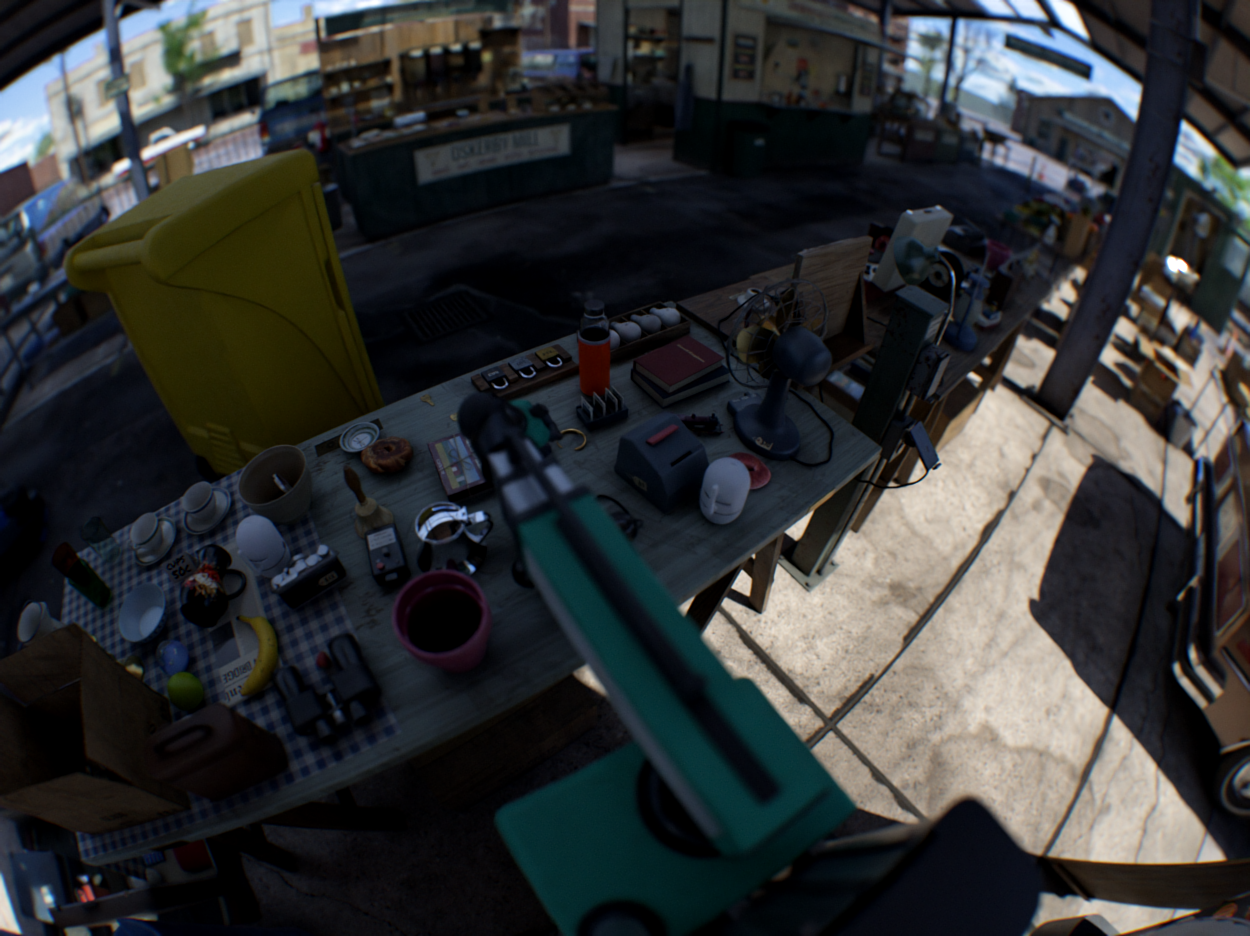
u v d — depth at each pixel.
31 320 2.750
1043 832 0.859
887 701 1.333
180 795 0.478
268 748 0.546
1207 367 3.194
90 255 0.992
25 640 0.459
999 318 1.535
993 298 1.666
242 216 1.141
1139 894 0.338
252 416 1.450
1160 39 0.769
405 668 0.727
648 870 0.400
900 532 1.820
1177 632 0.964
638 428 0.972
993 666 1.356
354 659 0.688
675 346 1.264
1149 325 3.410
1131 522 1.731
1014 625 1.458
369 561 0.872
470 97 5.147
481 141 3.923
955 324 1.422
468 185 4.134
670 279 3.322
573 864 0.406
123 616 0.678
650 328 1.356
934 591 1.612
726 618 1.597
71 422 2.326
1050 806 0.918
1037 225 2.992
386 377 2.546
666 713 0.395
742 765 0.355
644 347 1.350
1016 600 1.534
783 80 7.368
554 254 3.621
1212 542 1.055
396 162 3.631
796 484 1.012
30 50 2.409
